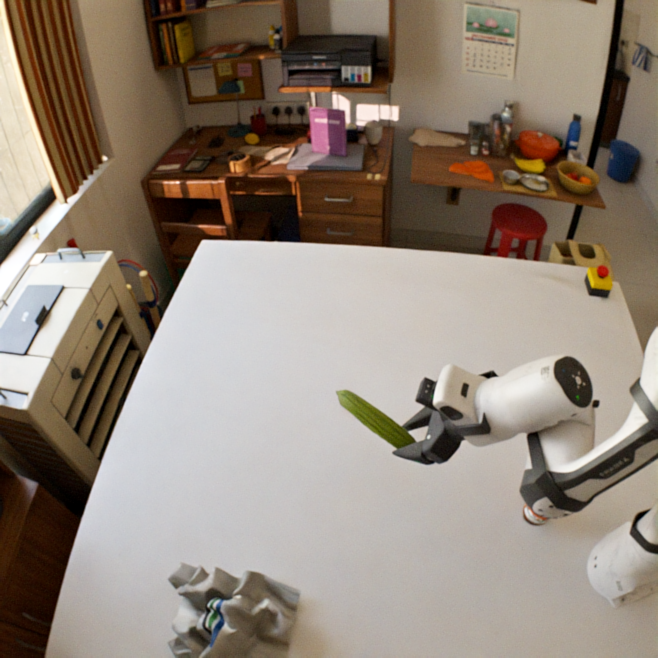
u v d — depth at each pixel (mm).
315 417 1048
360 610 760
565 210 2487
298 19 1941
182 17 1885
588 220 3021
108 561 814
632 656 609
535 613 720
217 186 1791
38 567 988
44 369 1015
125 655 677
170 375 1137
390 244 2849
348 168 2004
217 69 2177
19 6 1002
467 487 917
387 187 2124
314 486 938
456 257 1389
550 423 543
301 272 1366
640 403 433
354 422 1036
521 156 2114
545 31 1752
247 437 1018
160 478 950
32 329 1097
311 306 1274
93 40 1467
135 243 2159
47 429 1013
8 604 828
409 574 803
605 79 1837
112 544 841
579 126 2005
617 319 1203
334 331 1213
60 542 1109
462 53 1940
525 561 796
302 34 2002
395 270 1358
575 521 838
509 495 897
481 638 702
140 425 1040
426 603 761
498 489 908
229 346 1193
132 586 781
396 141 2391
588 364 1105
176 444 1007
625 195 3282
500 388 587
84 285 1213
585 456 496
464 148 2155
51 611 1006
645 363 448
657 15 2405
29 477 1453
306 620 749
